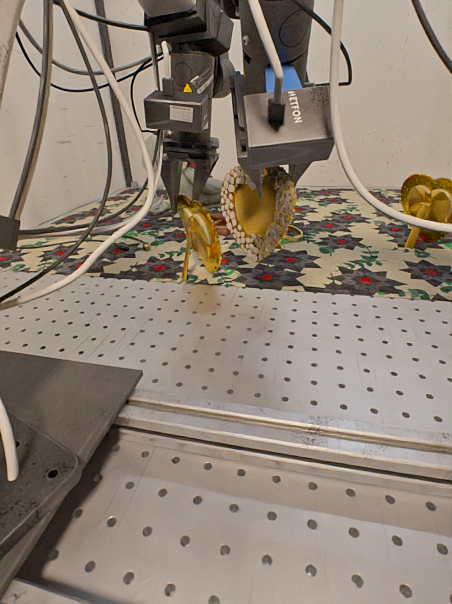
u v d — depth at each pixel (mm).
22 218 777
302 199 935
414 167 992
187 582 182
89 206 975
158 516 214
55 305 466
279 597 174
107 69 239
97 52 232
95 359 359
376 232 671
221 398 302
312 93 248
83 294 492
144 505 221
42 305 468
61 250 659
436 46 169
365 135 984
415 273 503
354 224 721
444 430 261
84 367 293
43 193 842
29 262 611
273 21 237
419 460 208
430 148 961
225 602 174
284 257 578
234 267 551
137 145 1156
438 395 293
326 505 216
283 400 303
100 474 242
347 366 332
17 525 169
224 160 1114
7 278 554
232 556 193
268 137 246
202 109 370
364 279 493
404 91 913
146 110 373
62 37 854
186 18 375
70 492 230
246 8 238
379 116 954
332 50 199
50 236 242
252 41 258
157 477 238
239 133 349
